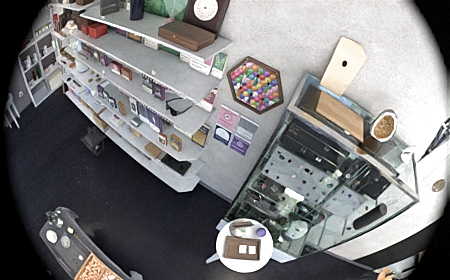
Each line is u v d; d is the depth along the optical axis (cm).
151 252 176.5
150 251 176.9
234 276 179.1
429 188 88.0
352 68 81.7
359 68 79.9
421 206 99.1
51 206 163.9
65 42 217.0
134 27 102.5
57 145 214.1
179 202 219.4
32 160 184.8
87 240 110.7
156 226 195.8
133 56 126.2
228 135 160.3
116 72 151.0
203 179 229.5
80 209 178.3
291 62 101.2
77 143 226.7
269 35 97.4
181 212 212.8
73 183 193.4
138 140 201.5
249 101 127.2
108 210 190.2
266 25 94.4
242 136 153.2
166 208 211.4
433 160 77.9
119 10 118.2
